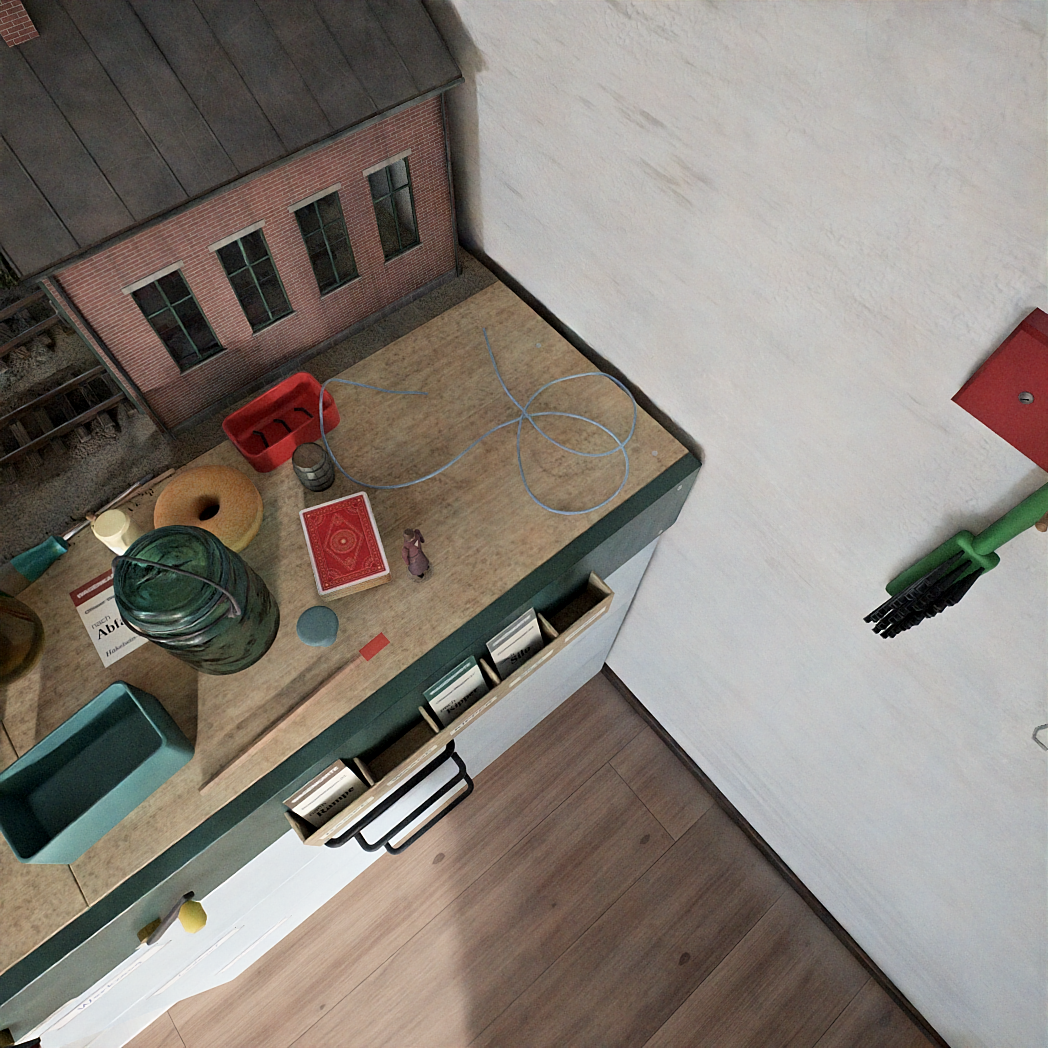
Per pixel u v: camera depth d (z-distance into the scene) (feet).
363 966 3.899
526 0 1.727
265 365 2.273
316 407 2.284
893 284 1.389
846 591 2.101
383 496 2.142
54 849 1.539
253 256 2.622
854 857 3.213
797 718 2.856
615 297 2.171
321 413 2.136
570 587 2.223
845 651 2.292
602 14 1.568
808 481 1.949
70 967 1.643
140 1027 3.539
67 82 1.557
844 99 1.250
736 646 2.922
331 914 4.018
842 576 2.074
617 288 2.135
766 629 2.632
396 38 1.841
